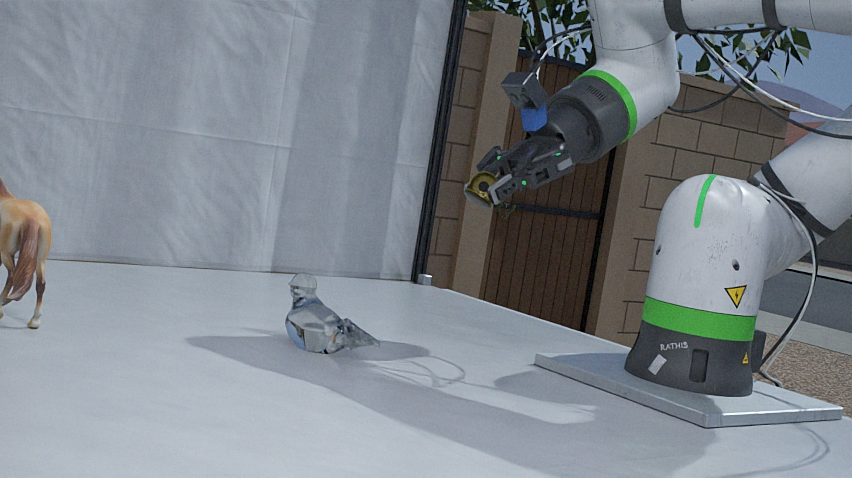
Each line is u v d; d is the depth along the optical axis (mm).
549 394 1168
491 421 1006
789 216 1339
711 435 1093
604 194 6529
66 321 1151
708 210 1223
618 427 1063
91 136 1572
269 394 976
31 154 1517
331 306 1533
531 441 956
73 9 1517
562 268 6442
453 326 1527
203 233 1706
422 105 1934
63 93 1529
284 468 771
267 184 1758
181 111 1640
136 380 951
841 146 1332
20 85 1491
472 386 1147
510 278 6197
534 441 958
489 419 1013
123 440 777
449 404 1048
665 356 1248
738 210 1219
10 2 1464
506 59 5769
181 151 1652
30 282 1047
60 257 1573
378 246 1921
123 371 976
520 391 1160
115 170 1604
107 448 753
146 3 1587
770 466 1002
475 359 1303
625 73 1347
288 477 752
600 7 1329
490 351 1374
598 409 1131
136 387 928
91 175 1583
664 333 1253
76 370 953
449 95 1930
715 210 1220
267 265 1792
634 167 6529
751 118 7206
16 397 842
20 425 774
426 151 1956
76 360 989
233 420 873
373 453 843
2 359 951
